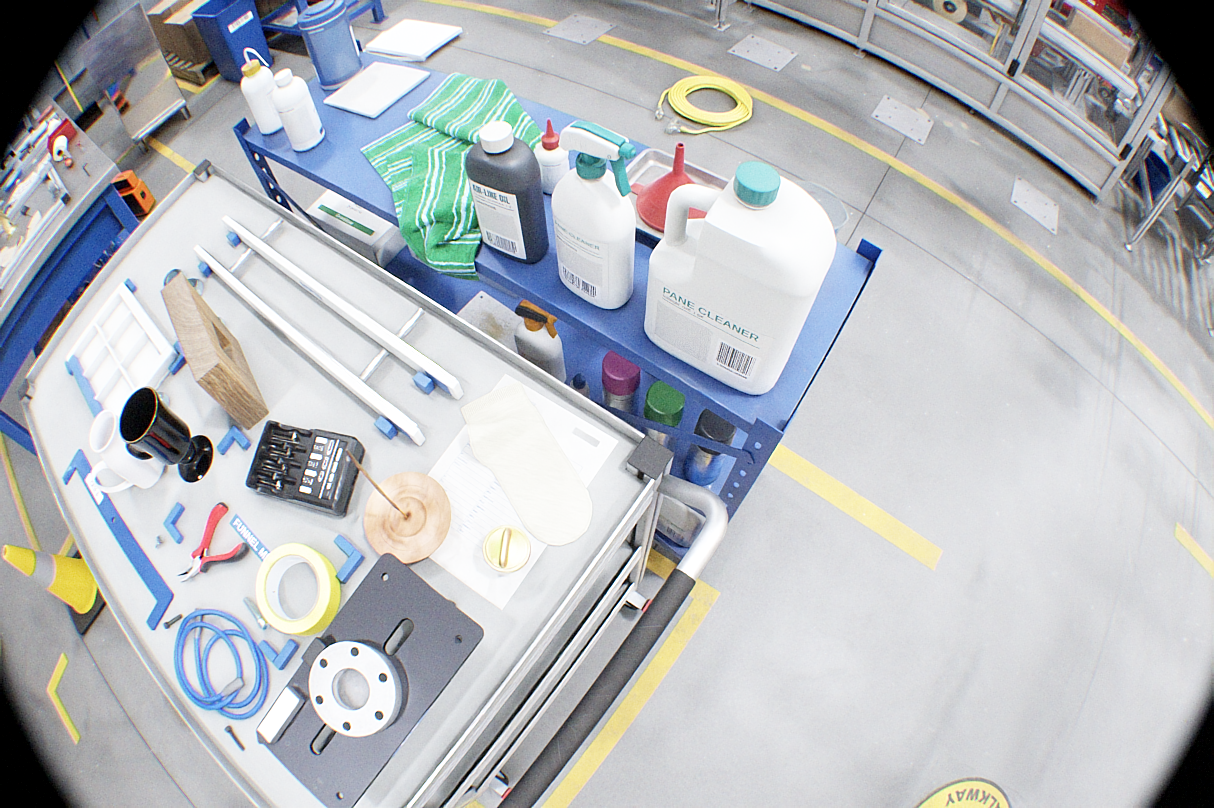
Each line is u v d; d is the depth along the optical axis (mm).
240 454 724
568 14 2719
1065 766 1231
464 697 607
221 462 719
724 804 1297
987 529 1579
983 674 1398
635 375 975
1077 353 1848
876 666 1434
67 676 1317
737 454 812
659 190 836
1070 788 1192
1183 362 1854
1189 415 1736
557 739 563
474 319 1254
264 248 835
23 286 1027
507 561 631
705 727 1387
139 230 906
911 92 2494
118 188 2030
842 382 1783
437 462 720
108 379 748
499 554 634
